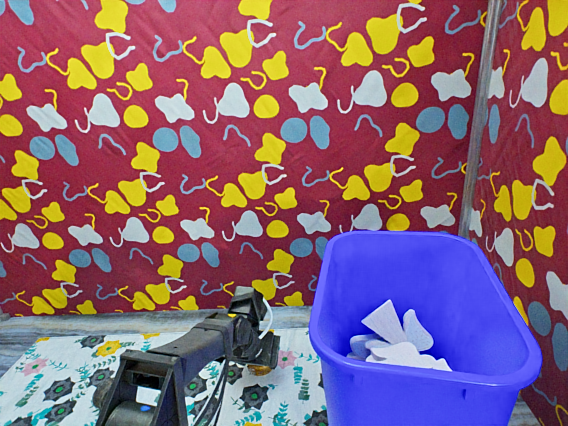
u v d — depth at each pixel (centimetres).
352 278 73.4
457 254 65.6
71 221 105.1
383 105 88.1
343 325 75.1
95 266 110.8
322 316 50.9
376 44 83.0
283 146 93.3
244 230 103.3
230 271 109.0
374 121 89.7
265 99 89.0
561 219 62.5
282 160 94.7
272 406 80.2
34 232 107.2
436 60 83.7
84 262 110.4
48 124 94.3
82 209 103.4
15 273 113.3
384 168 94.2
